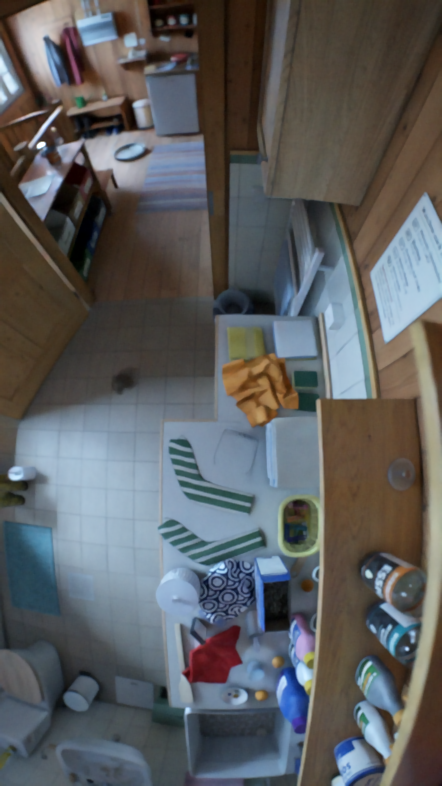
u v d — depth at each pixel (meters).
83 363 2.095
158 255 2.312
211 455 1.078
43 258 1.454
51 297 1.710
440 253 0.439
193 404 2.040
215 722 1.079
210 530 1.018
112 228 2.391
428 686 0.163
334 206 0.930
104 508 1.871
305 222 1.021
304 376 1.114
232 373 1.141
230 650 0.901
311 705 0.428
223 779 0.845
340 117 0.470
